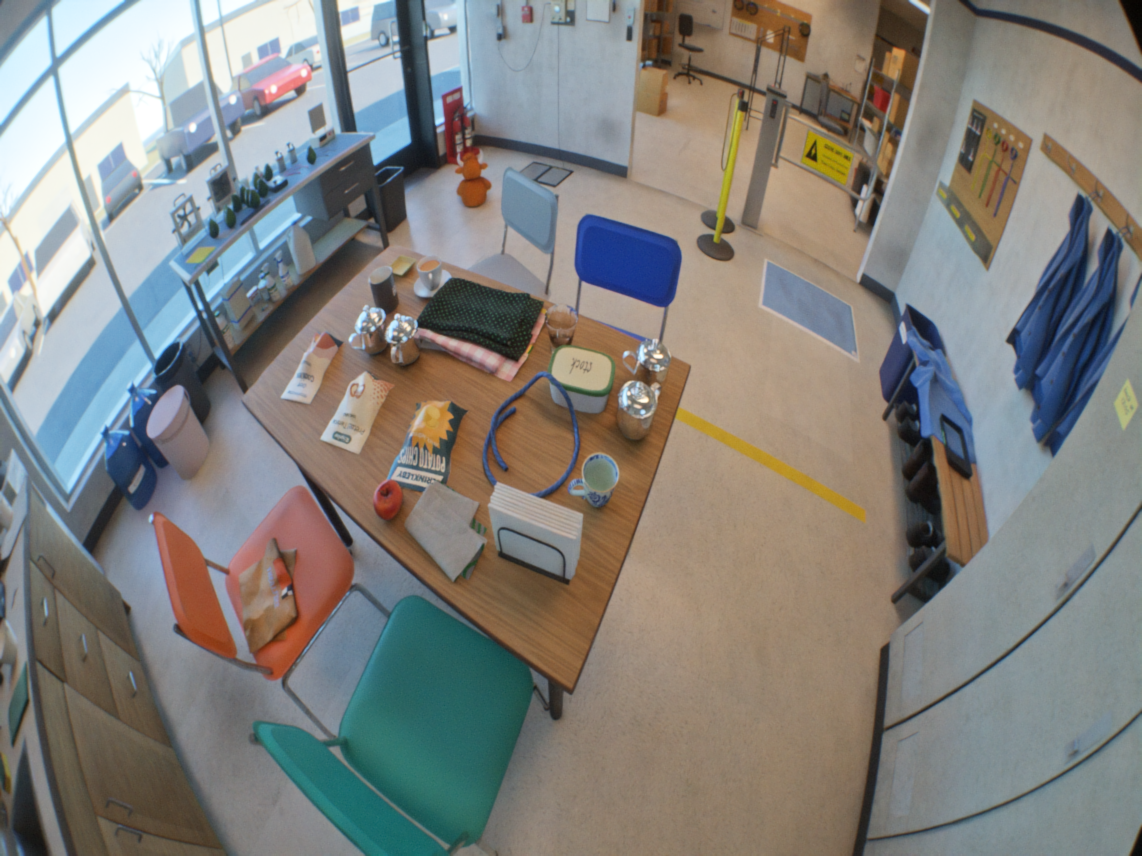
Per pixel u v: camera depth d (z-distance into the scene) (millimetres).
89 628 720
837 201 3933
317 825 975
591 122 3391
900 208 2285
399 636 942
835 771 1073
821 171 2604
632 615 1451
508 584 738
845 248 3209
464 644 941
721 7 6531
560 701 1048
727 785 1109
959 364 1554
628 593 1498
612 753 1191
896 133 6822
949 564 1267
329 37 2133
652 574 1538
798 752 1136
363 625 1391
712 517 1671
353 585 1036
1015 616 545
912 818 665
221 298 1936
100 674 659
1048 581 438
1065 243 543
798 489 1743
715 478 1777
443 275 1257
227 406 1988
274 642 893
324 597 977
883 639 1319
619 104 3162
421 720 841
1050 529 469
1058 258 599
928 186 2025
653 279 1389
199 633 615
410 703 860
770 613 1433
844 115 6280
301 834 943
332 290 2580
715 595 1485
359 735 800
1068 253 533
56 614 517
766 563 1549
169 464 1736
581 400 937
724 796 1089
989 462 1154
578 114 3401
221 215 1809
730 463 1822
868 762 1062
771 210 3446
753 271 2761
